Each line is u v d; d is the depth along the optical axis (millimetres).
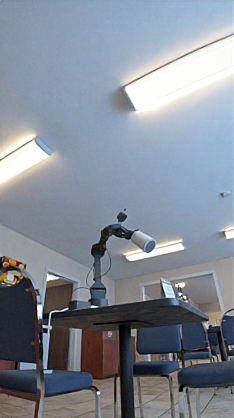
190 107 2003
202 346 2435
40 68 1659
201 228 4038
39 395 685
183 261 5500
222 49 1490
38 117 2043
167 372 1331
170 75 1675
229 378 792
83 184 2894
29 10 1292
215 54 1525
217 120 2122
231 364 883
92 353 4292
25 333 821
